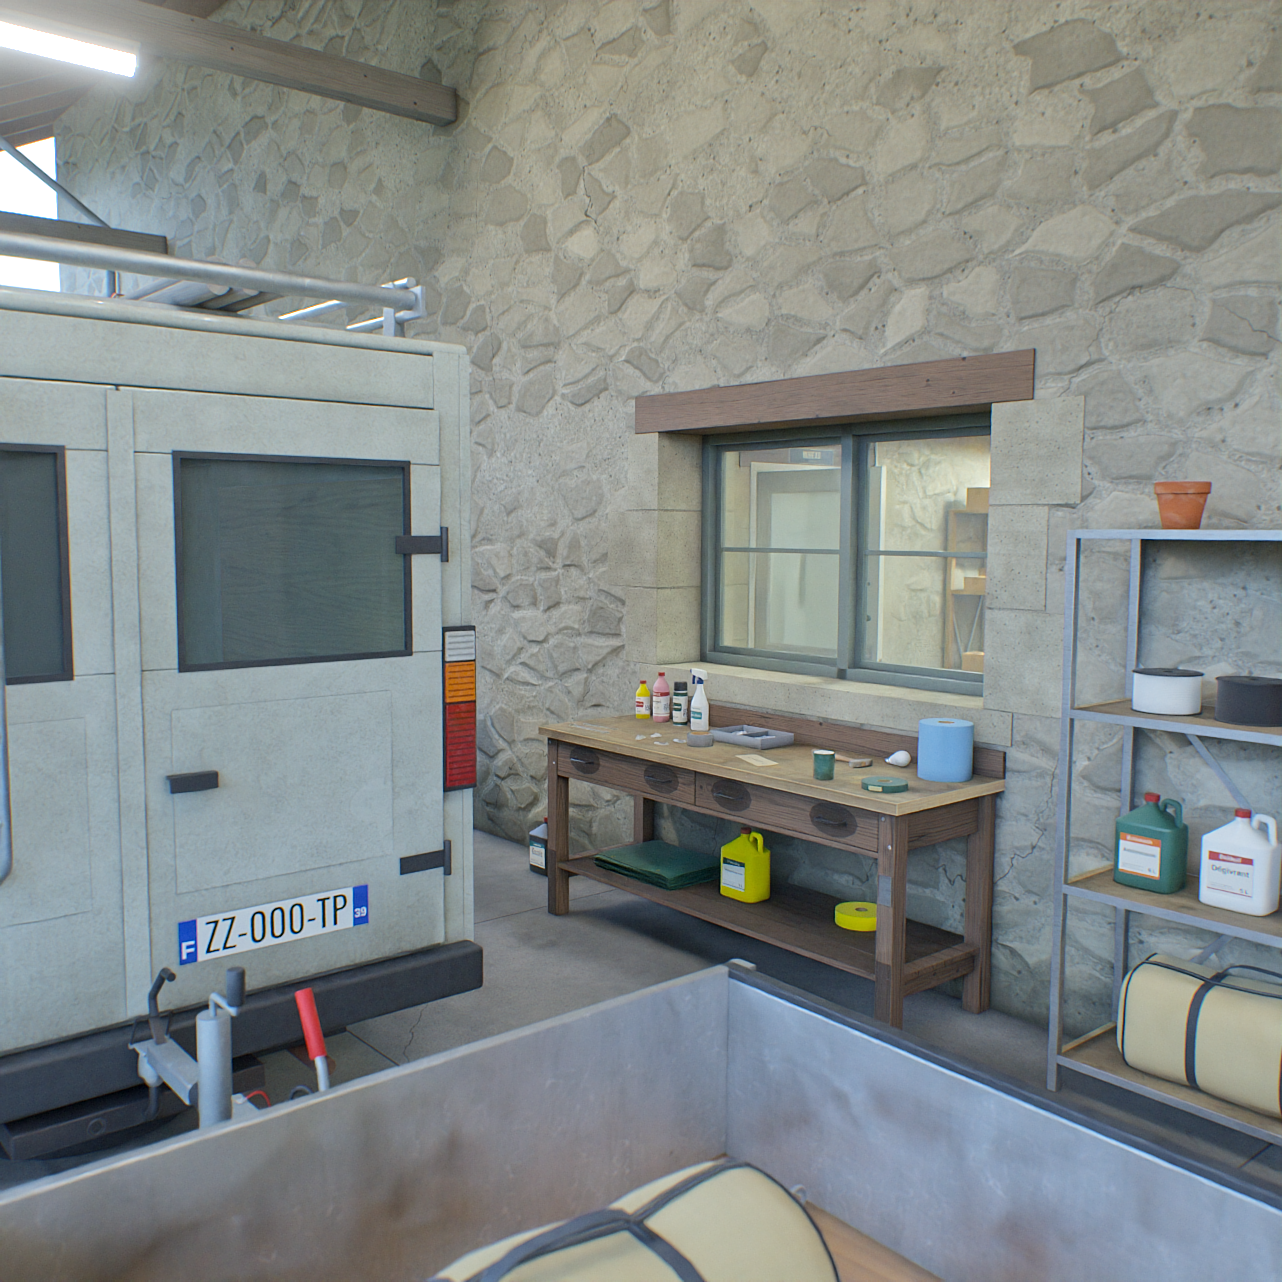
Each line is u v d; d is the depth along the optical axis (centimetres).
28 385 270.7
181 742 298.4
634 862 526.0
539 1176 204.4
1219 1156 341.0
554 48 610.8
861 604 522.9
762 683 523.8
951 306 441.4
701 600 591.7
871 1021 206.5
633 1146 217.9
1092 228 398.6
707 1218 156.9
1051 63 406.4
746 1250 152.8
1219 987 352.9
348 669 326.4
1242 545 367.7
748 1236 154.6
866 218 468.4
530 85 627.8
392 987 336.6
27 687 275.1
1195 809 383.1
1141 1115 364.7
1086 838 412.3
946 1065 192.6
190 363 297.4
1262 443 361.7
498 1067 196.8
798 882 514.8
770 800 443.5
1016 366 421.8
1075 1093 378.7
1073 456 407.9
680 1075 224.1
